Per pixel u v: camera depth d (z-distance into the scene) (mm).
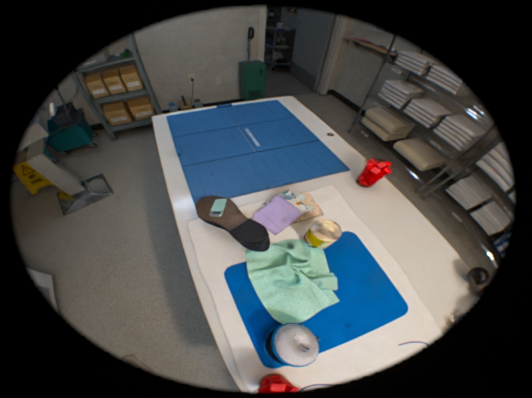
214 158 818
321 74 2750
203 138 893
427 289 535
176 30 1634
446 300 512
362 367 411
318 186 755
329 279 528
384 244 621
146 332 1123
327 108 2727
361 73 2348
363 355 432
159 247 1472
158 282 1320
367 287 538
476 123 1470
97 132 2290
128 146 2135
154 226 1573
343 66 2542
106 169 1923
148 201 1712
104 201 1696
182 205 685
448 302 508
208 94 2432
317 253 593
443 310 494
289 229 643
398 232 648
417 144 1904
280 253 589
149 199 1725
